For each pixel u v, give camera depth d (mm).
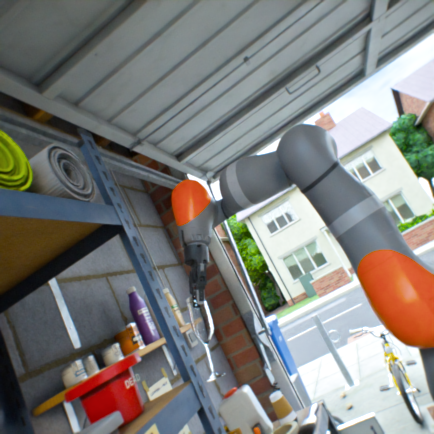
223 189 1044
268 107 1983
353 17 1622
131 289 1316
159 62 1252
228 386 1821
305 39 1580
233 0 1174
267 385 1877
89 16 973
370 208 858
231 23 1249
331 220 895
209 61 1381
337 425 1452
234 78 1567
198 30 1211
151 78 1303
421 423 2804
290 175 905
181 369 731
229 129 1883
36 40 962
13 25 903
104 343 1220
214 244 2036
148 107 1444
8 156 572
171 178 1911
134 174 1570
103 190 810
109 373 606
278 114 2133
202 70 1407
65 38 996
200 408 714
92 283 1317
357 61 2039
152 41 1143
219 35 1268
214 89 1563
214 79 1499
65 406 978
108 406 619
